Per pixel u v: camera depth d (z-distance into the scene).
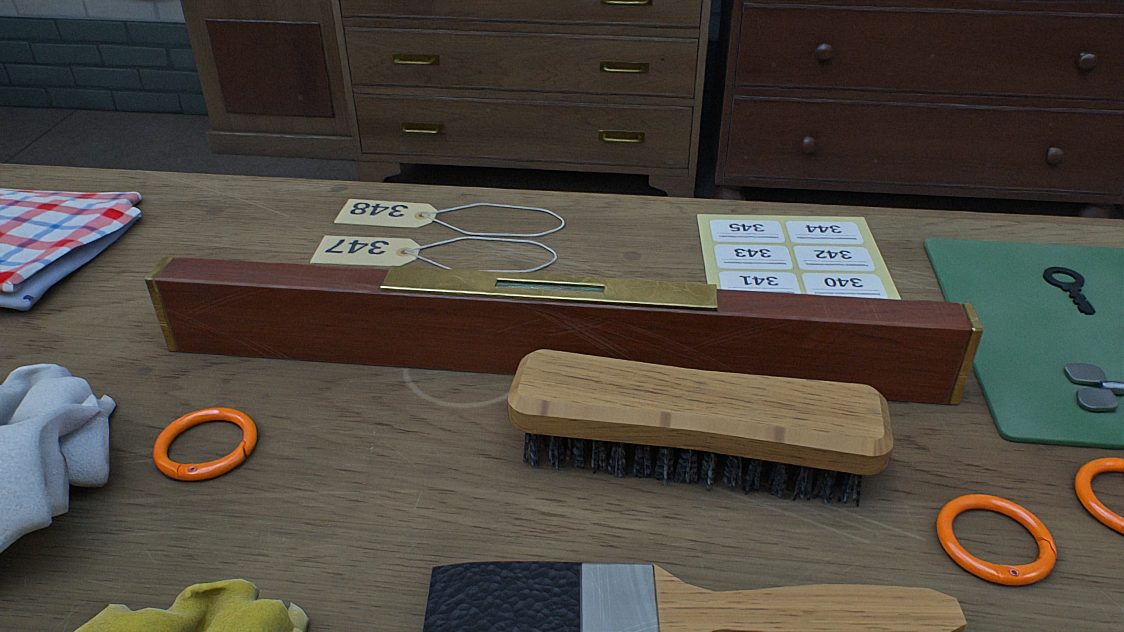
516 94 2.255
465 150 2.361
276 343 0.519
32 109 2.971
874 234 0.638
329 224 0.652
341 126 2.616
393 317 0.498
